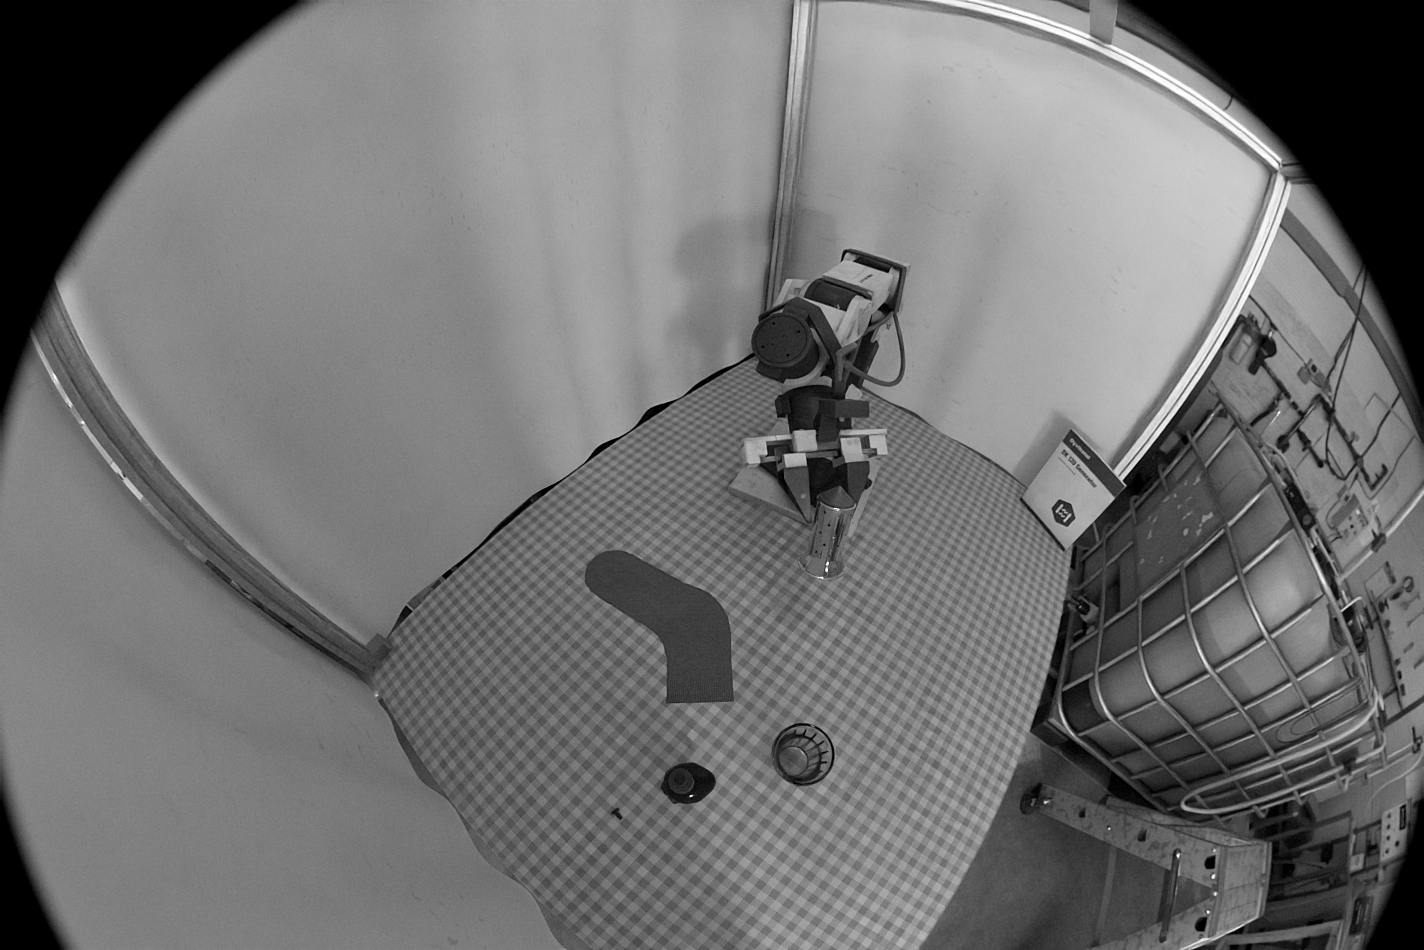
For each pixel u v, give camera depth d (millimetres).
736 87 322
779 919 392
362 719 408
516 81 164
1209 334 228
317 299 210
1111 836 653
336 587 425
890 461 749
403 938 173
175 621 145
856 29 186
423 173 201
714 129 386
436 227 266
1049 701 1140
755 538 644
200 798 97
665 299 611
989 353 607
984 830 432
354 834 230
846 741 497
